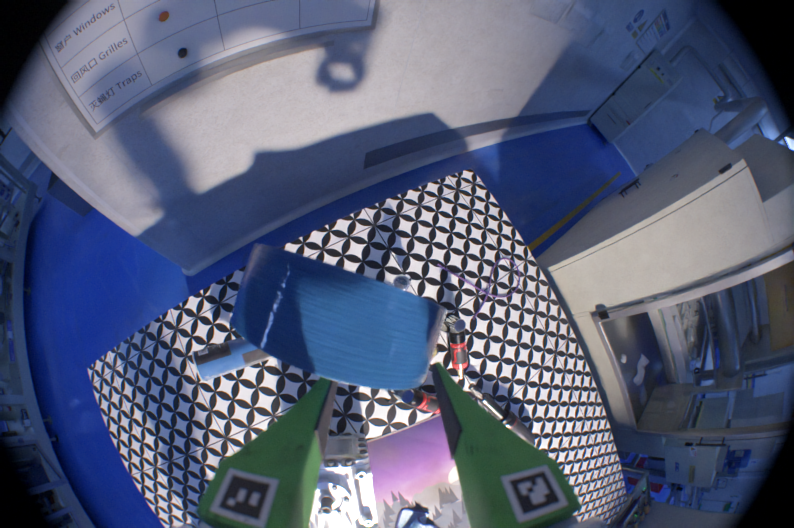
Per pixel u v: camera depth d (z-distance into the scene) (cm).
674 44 91.5
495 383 54.5
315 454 8.2
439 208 64.8
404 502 42.6
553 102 178.1
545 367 58.1
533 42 92.5
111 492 57.4
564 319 63.4
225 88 54.5
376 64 78.5
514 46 93.0
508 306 60.7
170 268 121.5
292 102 76.3
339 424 46.1
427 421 49.3
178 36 28.8
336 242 56.9
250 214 120.8
